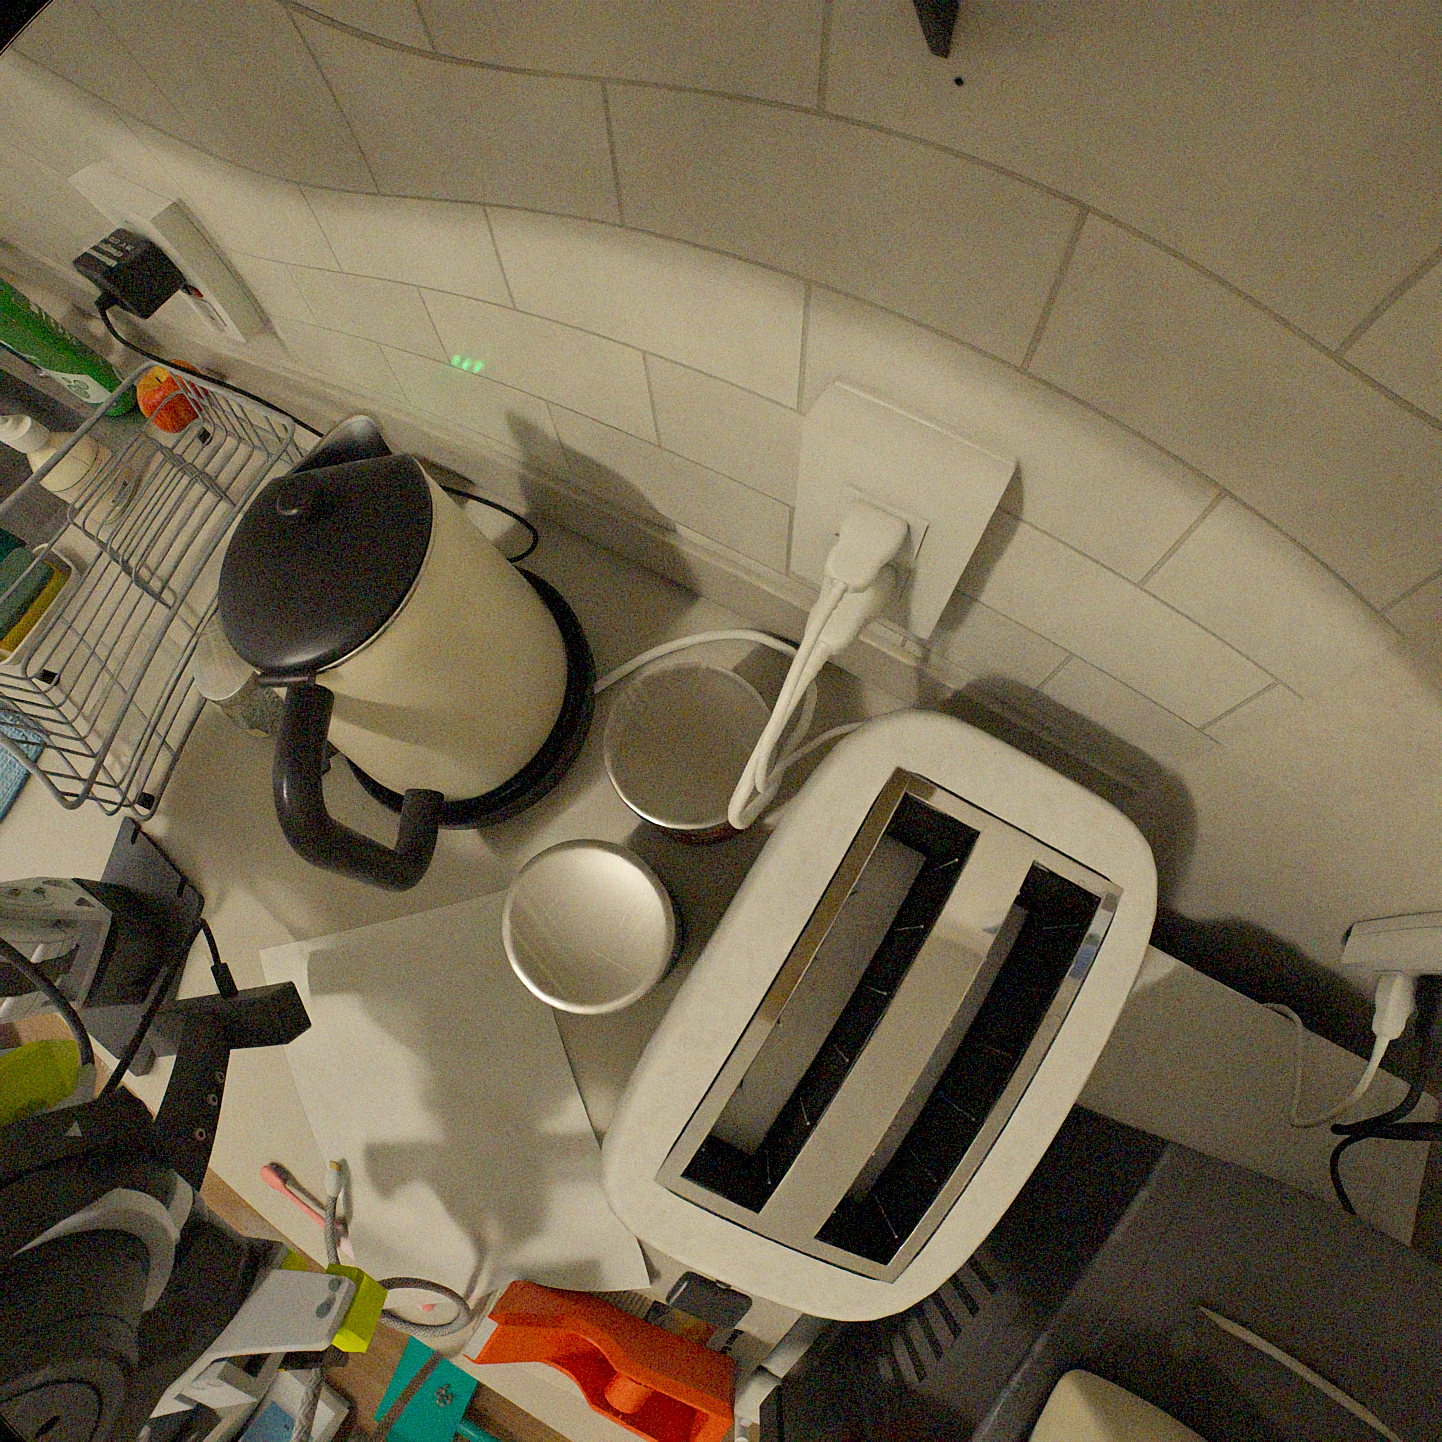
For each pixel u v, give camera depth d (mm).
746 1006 273
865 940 348
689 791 392
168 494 536
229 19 205
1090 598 308
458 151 218
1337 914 426
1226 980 727
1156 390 193
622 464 421
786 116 163
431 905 467
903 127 151
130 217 333
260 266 366
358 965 453
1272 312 140
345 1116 423
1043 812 293
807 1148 258
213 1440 904
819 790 296
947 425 261
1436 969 326
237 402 454
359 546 288
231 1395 215
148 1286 182
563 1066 439
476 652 357
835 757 304
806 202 195
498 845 478
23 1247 163
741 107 164
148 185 334
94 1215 172
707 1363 357
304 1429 248
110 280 334
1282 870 427
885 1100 263
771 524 400
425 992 450
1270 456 184
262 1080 425
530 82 175
